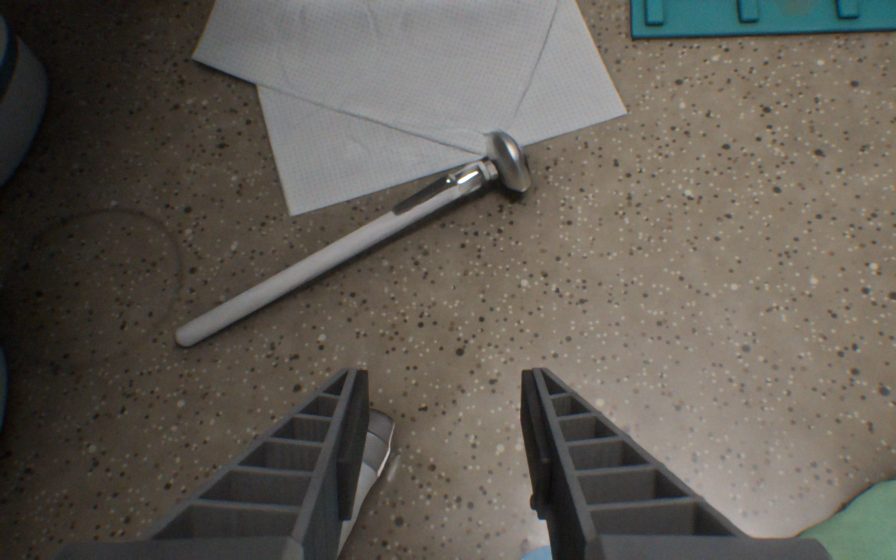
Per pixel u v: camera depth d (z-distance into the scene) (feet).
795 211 1.028
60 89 1.234
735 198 1.045
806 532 0.834
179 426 0.974
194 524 0.346
